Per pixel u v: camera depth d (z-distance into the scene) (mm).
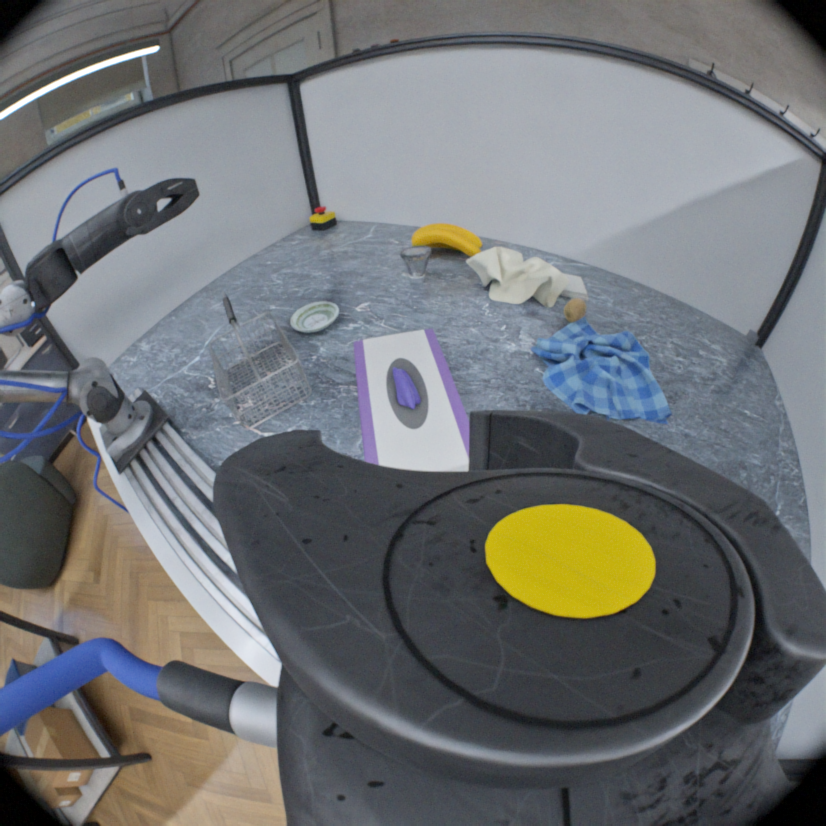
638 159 446
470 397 441
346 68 564
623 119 394
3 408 876
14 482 663
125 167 404
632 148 435
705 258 496
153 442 407
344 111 693
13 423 960
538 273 586
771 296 405
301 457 55
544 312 570
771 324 432
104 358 577
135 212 253
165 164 498
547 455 73
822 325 230
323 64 547
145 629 805
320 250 849
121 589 906
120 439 356
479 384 456
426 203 845
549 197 651
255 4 666
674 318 561
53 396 245
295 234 995
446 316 572
